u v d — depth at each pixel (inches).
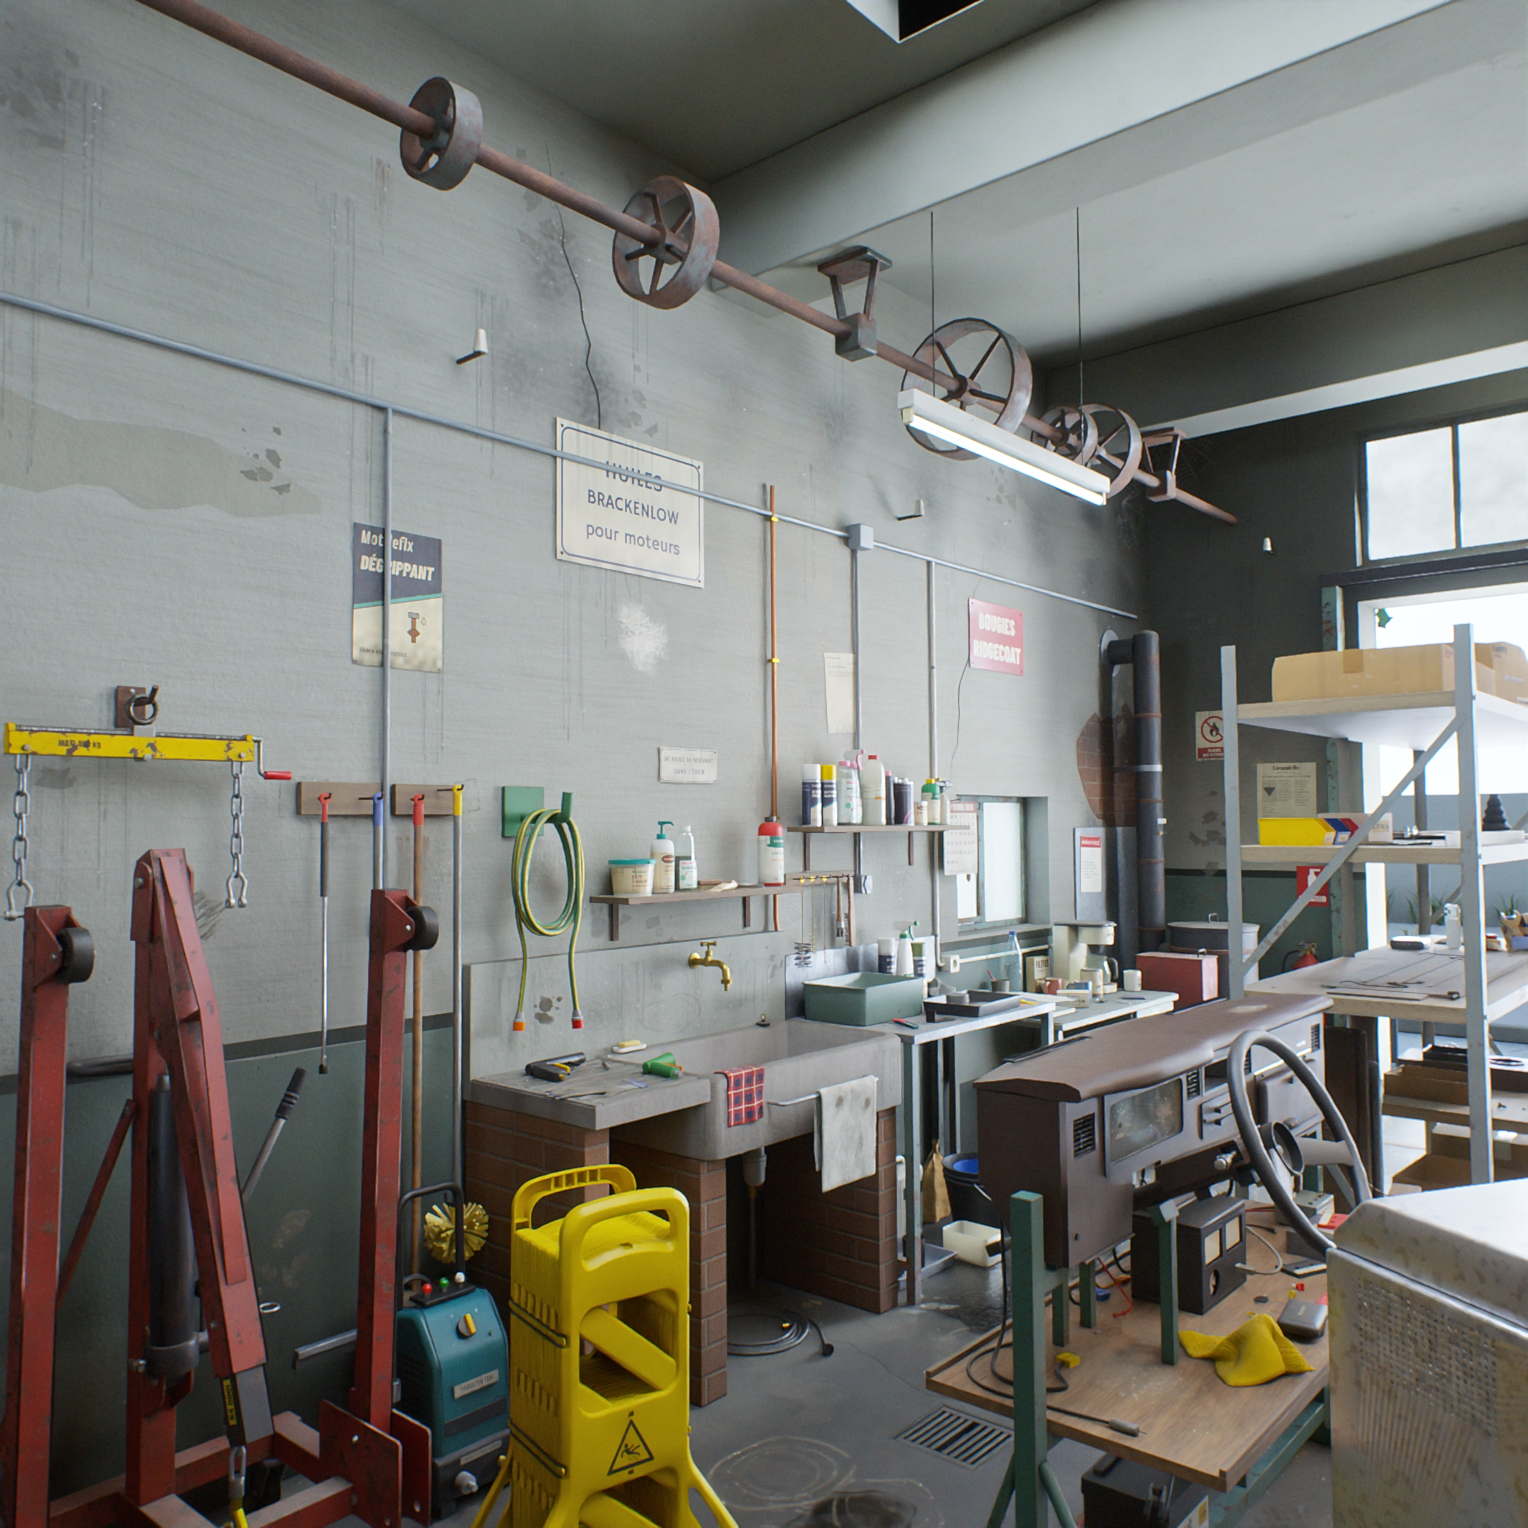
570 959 133.68
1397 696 120.72
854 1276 154.35
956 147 139.65
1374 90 119.83
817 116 149.77
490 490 136.20
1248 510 254.41
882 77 142.03
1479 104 148.26
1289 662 132.94
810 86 143.66
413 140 111.66
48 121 103.32
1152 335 218.03
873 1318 150.69
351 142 124.79
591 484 147.09
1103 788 247.25
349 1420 100.26
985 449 149.31
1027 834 232.25
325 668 120.46
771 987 166.15
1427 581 232.12
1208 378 214.48
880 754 189.99
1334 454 243.75
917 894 196.16
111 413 106.25
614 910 147.26
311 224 121.12
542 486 141.76
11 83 101.29
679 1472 97.28
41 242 102.55
